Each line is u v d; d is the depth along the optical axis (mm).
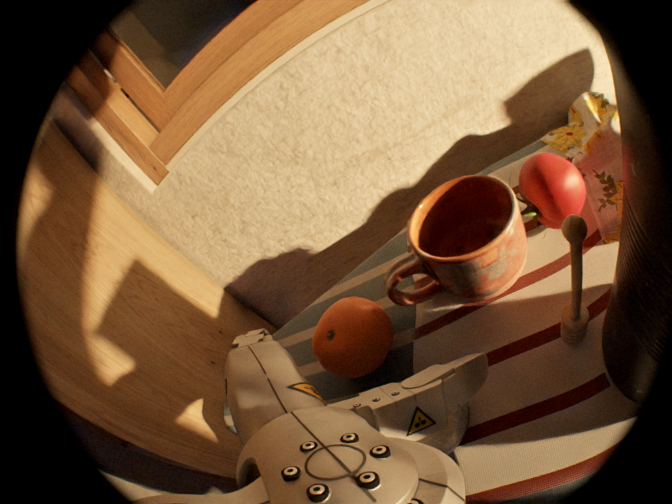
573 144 242
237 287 537
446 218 263
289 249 477
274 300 562
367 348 214
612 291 106
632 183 57
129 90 333
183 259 465
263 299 560
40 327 189
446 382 130
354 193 411
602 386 116
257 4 280
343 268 507
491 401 162
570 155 239
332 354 220
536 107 312
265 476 56
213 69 339
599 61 239
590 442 99
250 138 351
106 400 235
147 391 297
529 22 231
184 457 285
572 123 264
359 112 334
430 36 265
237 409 101
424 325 237
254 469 80
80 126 292
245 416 96
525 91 299
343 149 367
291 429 75
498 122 334
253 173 385
